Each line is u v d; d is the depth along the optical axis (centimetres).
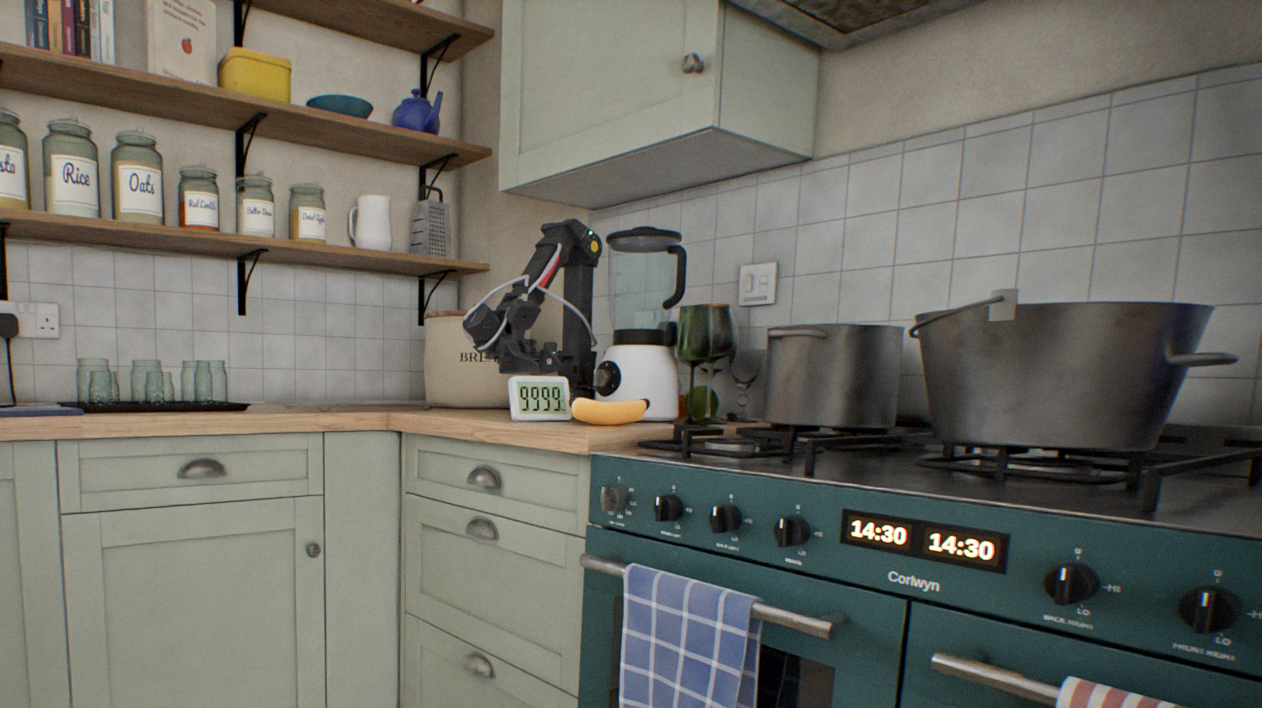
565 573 133.6
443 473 165.3
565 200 190.1
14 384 184.8
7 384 184.0
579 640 131.6
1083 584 66.4
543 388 145.4
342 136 210.3
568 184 174.4
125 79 170.2
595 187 176.6
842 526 86.8
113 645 151.5
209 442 156.6
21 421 133.3
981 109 125.0
